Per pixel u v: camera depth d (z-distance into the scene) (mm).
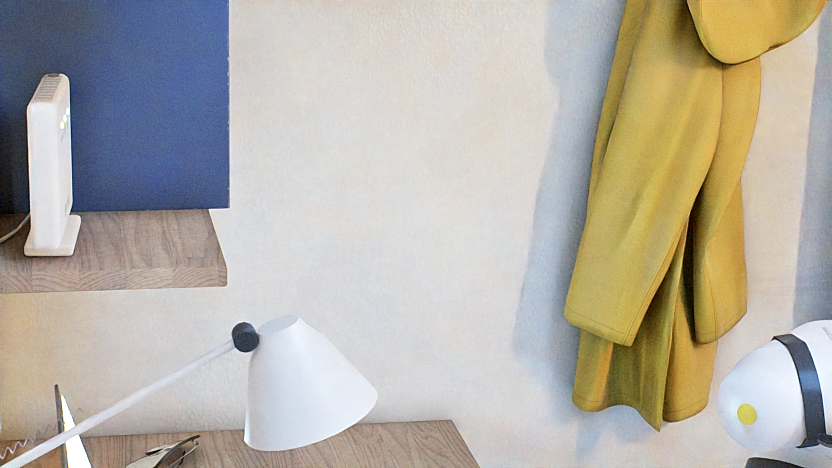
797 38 2563
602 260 2491
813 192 2627
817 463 1963
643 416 2601
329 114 2462
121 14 1796
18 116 1802
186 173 1849
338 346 2548
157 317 2487
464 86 2488
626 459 2677
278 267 2502
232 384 2532
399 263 2534
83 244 1714
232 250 2484
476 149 2514
